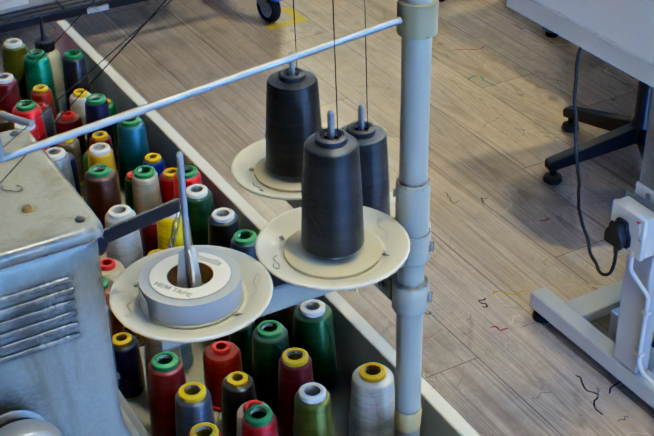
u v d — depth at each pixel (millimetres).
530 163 3285
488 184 3199
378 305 2770
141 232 1617
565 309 2645
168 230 1546
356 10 4149
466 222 3050
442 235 3003
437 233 3011
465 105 3567
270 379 1357
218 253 1051
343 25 4048
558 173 3206
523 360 2602
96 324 1107
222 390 1331
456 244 2969
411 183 1088
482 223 3045
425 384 1296
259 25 4058
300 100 1246
